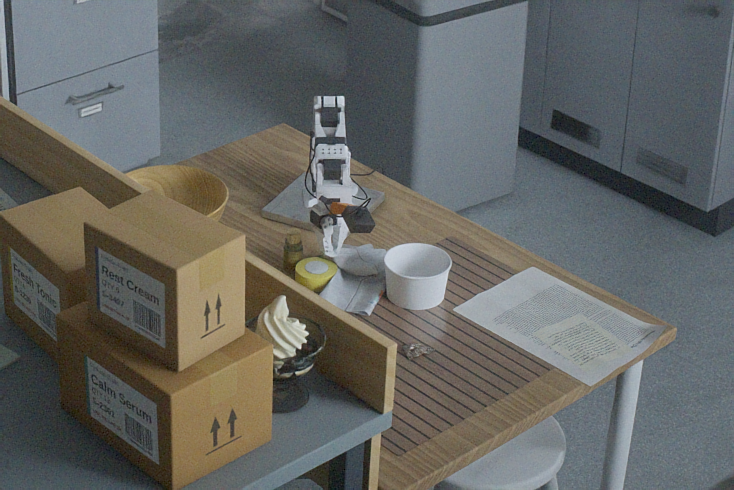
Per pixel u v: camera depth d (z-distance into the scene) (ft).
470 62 13.969
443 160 14.198
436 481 7.488
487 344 8.431
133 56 14.779
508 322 8.614
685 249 13.853
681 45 13.603
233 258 6.572
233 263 6.581
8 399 7.196
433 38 13.652
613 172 14.843
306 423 7.005
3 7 13.716
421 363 8.289
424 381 8.140
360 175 10.122
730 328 12.679
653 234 14.112
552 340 8.430
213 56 17.856
